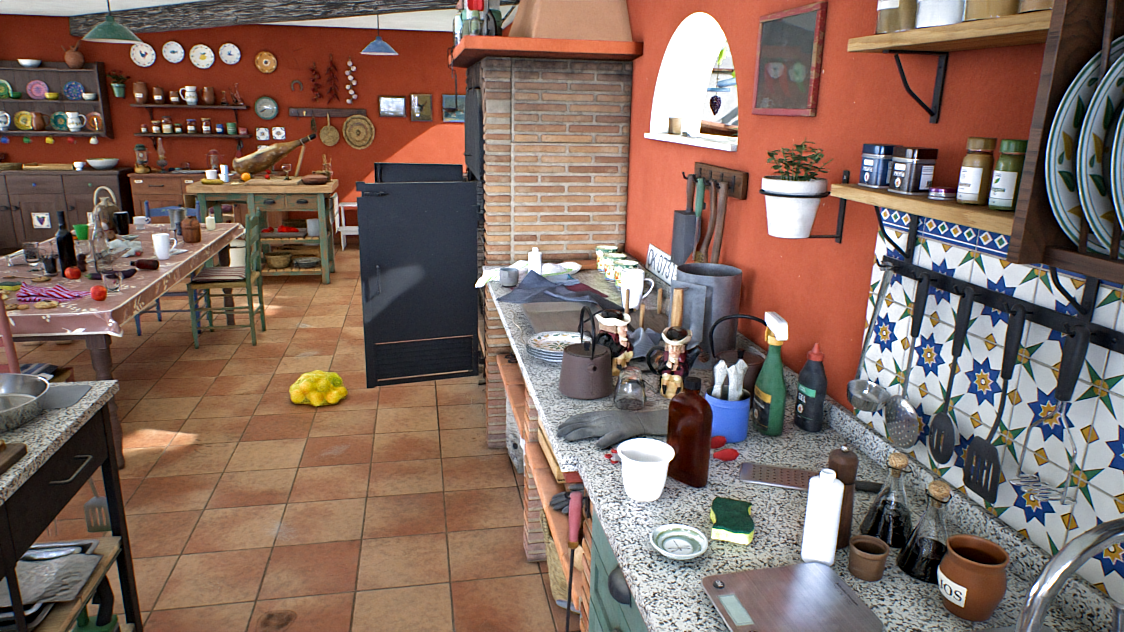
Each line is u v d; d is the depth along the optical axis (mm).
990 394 1275
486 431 3727
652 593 1142
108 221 4672
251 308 5060
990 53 1262
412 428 3889
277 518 3028
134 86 7805
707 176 2455
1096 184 789
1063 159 821
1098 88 765
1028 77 1186
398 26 7957
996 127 1254
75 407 1824
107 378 3275
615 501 1406
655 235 3078
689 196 2522
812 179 1712
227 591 2574
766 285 2106
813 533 1202
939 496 1170
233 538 2884
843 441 1682
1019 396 1213
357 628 2408
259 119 8258
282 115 8291
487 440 3695
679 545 1254
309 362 4832
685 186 2716
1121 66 768
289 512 3074
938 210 1179
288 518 3030
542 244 3451
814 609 1083
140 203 7870
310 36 8131
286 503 3145
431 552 2823
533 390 1952
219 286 4972
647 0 3085
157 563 2720
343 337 5355
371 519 3036
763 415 1696
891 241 1449
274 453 3582
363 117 8420
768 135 2065
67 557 1930
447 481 3354
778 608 1083
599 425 1673
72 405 1833
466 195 3446
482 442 3747
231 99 8151
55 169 7688
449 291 3537
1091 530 778
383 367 3528
